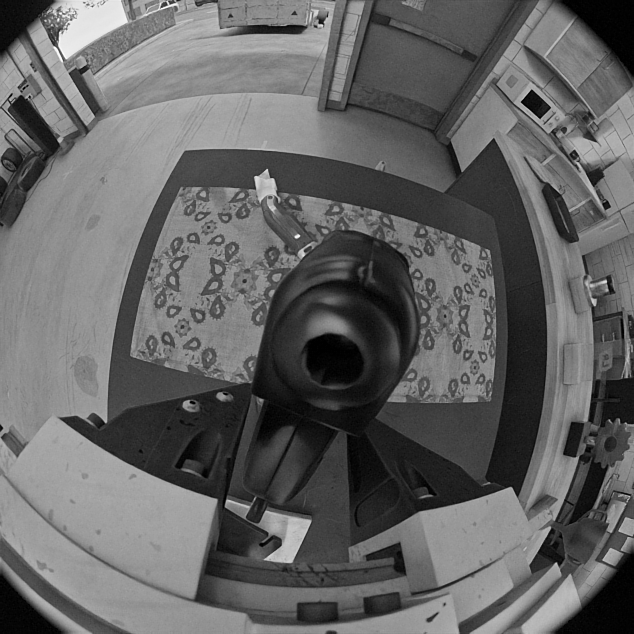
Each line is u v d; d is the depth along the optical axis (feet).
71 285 3.614
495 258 1.110
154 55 6.197
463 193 2.520
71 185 4.054
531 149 2.788
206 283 0.922
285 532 0.717
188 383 0.848
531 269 1.446
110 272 3.785
